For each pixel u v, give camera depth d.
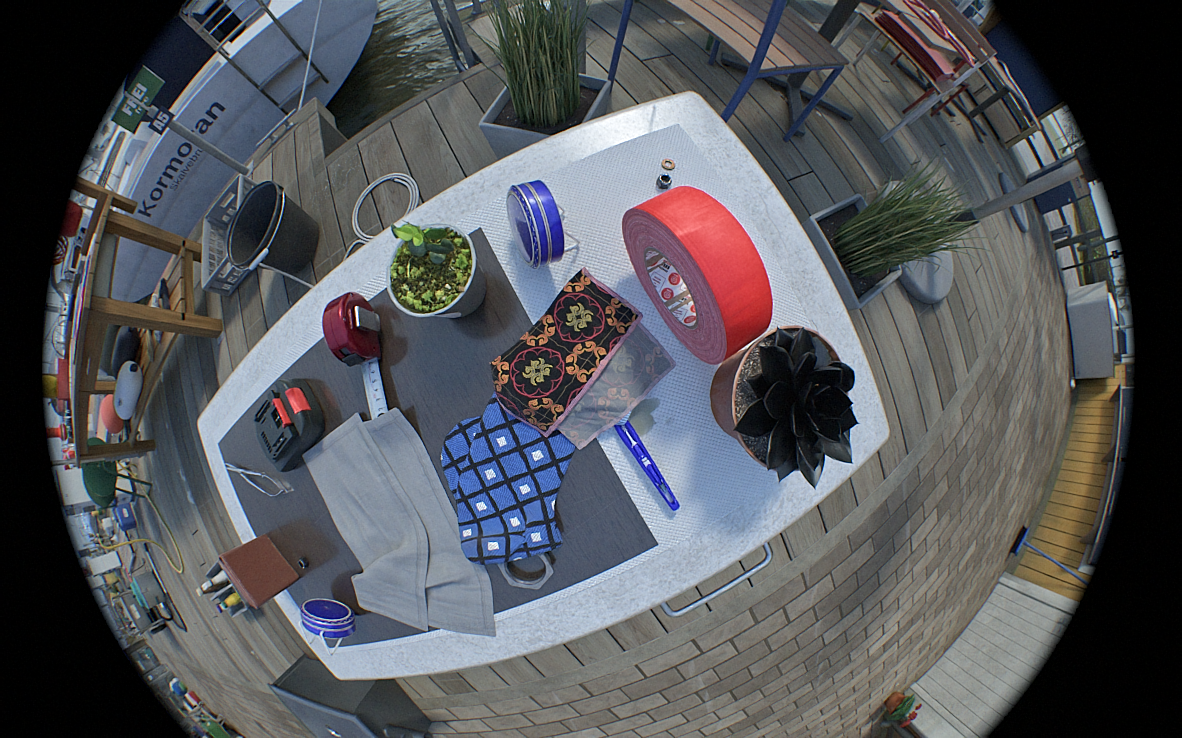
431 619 0.326
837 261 0.642
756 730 0.838
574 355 0.316
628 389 0.320
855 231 0.595
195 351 0.887
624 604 0.333
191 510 0.857
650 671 0.860
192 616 0.809
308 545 0.328
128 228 0.313
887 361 0.897
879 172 0.924
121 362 0.513
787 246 0.347
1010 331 0.910
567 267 0.343
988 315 0.909
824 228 0.675
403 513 0.330
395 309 0.340
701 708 0.849
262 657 0.825
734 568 0.873
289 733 0.775
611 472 0.335
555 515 0.333
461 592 0.328
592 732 0.844
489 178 0.349
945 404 0.893
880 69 0.959
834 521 0.878
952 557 0.867
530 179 0.349
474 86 0.925
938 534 0.873
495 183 0.348
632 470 0.336
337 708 0.554
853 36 0.970
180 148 0.684
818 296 0.346
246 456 0.332
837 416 0.212
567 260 0.343
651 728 0.844
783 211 0.349
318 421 0.321
